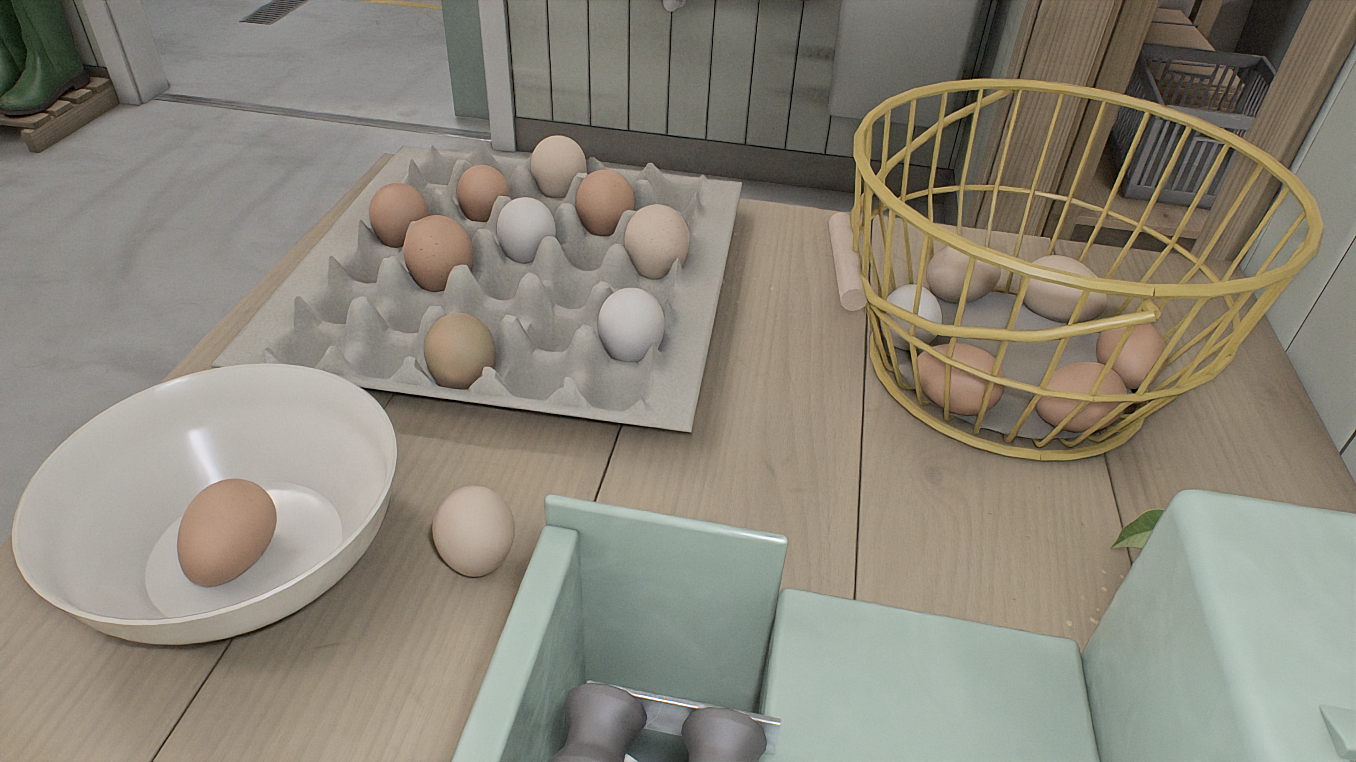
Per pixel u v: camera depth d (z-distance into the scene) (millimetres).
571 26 2331
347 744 400
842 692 258
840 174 2440
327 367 550
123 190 2336
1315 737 175
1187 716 204
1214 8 2783
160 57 3013
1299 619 197
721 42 2281
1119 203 2018
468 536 435
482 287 640
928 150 2354
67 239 2151
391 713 412
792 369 612
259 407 508
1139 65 2098
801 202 2417
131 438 478
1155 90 1956
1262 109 722
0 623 440
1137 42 1727
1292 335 658
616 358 582
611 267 636
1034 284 630
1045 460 550
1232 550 211
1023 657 269
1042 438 554
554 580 267
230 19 3307
